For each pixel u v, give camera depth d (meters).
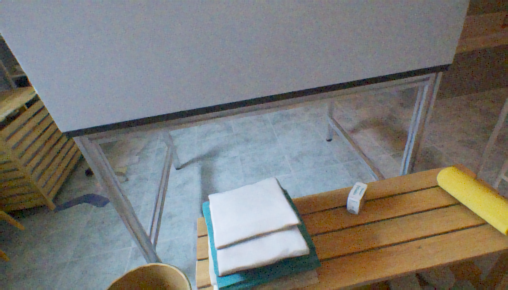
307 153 2.026
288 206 0.814
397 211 0.923
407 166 1.141
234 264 0.695
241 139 2.302
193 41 0.736
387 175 1.730
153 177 2.018
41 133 1.898
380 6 0.756
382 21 0.779
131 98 0.796
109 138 0.872
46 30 0.673
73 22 0.672
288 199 0.918
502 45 2.226
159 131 0.884
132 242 1.542
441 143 1.927
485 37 2.286
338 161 1.904
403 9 0.770
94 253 1.511
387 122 2.238
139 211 1.740
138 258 1.448
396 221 0.890
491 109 2.205
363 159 1.544
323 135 2.197
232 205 0.843
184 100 0.822
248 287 0.708
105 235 1.610
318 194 1.033
